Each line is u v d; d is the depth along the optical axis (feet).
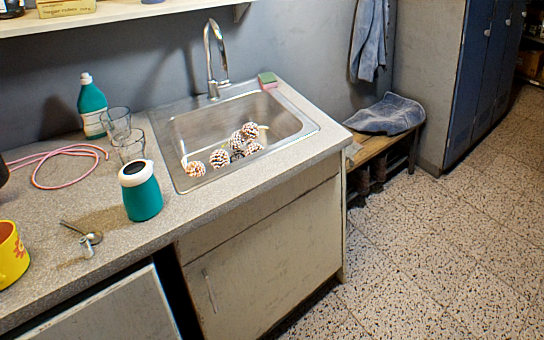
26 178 2.209
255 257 2.843
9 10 2.156
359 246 4.818
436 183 6.345
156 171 2.535
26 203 2.004
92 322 1.686
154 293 1.983
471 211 5.654
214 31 3.186
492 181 6.444
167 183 2.431
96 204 2.116
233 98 3.848
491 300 4.050
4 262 1.461
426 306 3.952
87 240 1.722
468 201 5.895
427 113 6.404
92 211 2.054
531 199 5.953
